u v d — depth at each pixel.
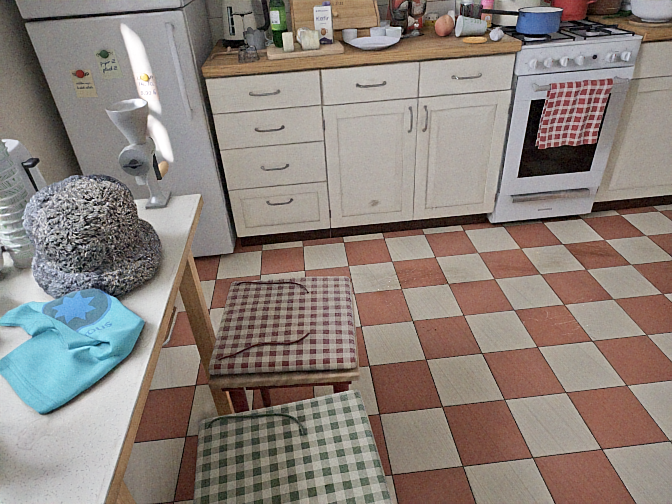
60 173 1.930
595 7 2.179
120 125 0.981
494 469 1.310
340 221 2.229
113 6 1.613
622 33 1.871
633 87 1.994
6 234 0.890
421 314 1.855
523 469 1.306
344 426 0.883
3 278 0.907
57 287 0.798
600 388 1.516
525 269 2.056
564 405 1.469
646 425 1.395
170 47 1.650
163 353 1.759
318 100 1.901
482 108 1.989
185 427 1.484
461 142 2.063
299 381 1.039
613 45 1.869
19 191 0.873
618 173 2.226
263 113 1.910
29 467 0.568
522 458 1.334
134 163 0.990
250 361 1.033
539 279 1.993
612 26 1.968
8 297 0.855
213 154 1.965
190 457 1.395
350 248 2.274
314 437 0.869
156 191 1.110
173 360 1.727
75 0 1.593
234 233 2.303
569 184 2.203
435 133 2.030
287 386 1.101
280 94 1.874
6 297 0.855
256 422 0.906
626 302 1.843
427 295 1.949
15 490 0.544
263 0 1.984
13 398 0.657
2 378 0.690
